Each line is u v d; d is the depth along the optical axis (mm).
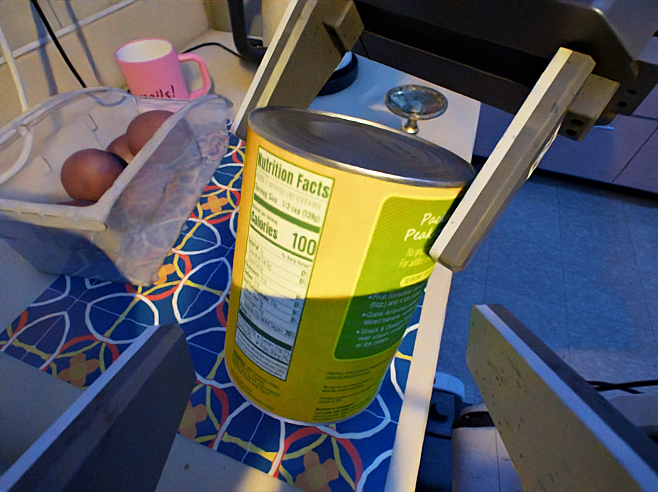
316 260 97
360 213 89
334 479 250
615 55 80
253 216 105
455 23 102
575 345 1265
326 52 135
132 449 67
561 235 1596
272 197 97
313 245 95
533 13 83
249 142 103
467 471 522
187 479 251
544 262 1499
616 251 1539
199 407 280
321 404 127
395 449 263
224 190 442
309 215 92
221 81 623
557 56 85
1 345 312
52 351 309
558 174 1818
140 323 326
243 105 128
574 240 1578
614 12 74
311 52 129
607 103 93
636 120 1439
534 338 75
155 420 76
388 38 131
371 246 94
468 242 92
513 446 75
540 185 1811
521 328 79
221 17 782
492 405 84
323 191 88
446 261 94
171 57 478
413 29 127
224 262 371
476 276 1453
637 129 1462
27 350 309
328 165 84
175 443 265
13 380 294
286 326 111
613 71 85
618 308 1360
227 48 699
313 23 123
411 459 259
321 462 256
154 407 76
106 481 59
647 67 80
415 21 122
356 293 102
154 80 478
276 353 118
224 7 763
